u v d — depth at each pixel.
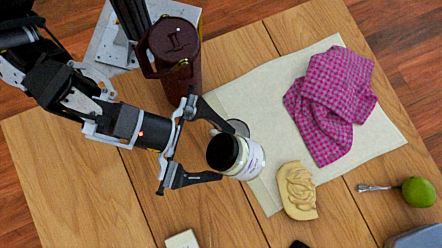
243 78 0.762
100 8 1.628
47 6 1.617
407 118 0.762
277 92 0.759
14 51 0.473
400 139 0.750
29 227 1.407
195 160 0.720
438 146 1.566
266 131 0.739
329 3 0.814
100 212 0.688
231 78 0.762
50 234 0.675
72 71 0.450
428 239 0.652
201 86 0.689
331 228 0.704
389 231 0.708
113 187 0.700
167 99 0.735
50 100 0.448
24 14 0.518
